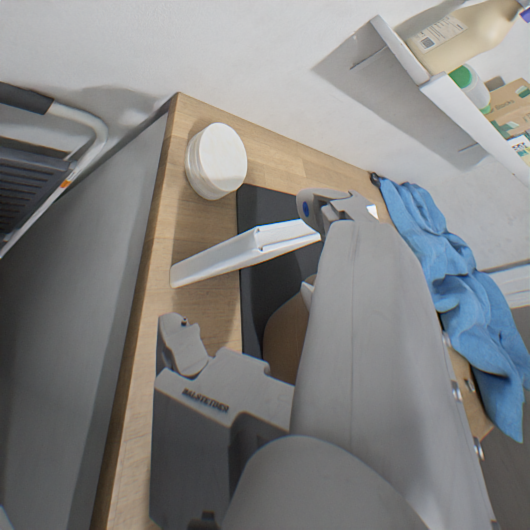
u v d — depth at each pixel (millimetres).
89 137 538
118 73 435
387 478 52
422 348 71
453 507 51
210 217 371
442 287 633
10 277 610
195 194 377
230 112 541
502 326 666
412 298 83
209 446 75
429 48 368
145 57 419
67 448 250
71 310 366
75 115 457
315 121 601
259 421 75
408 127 672
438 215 865
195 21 387
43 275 490
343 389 64
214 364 93
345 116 603
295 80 500
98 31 378
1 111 459
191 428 78
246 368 90
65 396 288
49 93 445
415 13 427
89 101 470
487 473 1203
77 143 547
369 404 61
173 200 350
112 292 325
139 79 449
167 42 405
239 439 76
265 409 77
